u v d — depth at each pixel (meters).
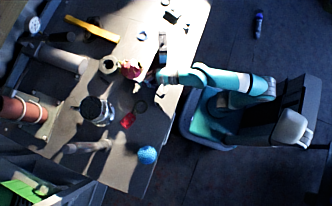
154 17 0.835
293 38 1.851
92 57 0.794
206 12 0.848
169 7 0.846
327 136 1.687
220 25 1.835
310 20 1.905
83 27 0.759
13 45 0.752
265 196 1.578
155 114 0.763
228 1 1.890
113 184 0.713
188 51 0.812
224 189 1.581
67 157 0.723
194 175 1.595
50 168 1.087
